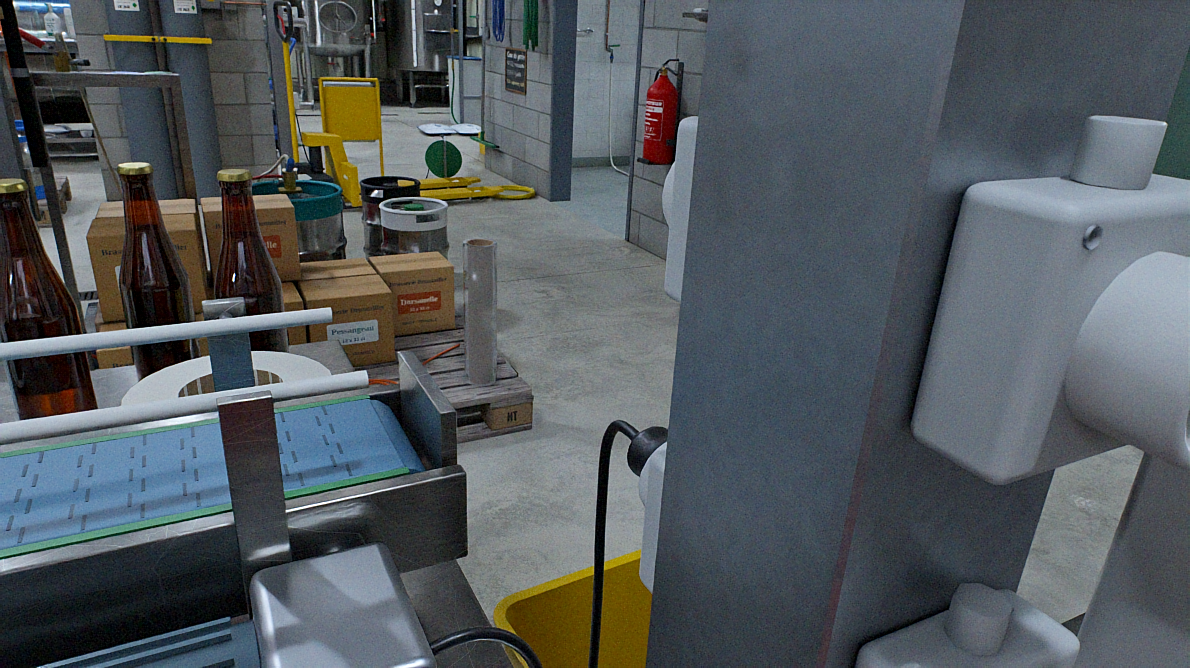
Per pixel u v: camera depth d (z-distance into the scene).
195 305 2.240
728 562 0.291
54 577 0.362
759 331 0.257
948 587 0.271
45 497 0.402
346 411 0.504
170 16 4.623
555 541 1.978
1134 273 0.187
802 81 0.224
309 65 9.760
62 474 0.422
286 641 0.346
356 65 10.686
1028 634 0.261
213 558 0.394
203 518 0.394
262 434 0.372
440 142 5.995
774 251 0.245
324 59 10.964
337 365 0.876
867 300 0.213
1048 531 2.123
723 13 0.251
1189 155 2.485
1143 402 0.179
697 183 0.277
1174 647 0.298
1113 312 0.185
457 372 2.545
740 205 0.257
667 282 0.327
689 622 0.323
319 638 0.348
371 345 2.539
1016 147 0.204
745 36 0.243
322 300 2.415
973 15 0.181
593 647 0.546
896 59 0.194
